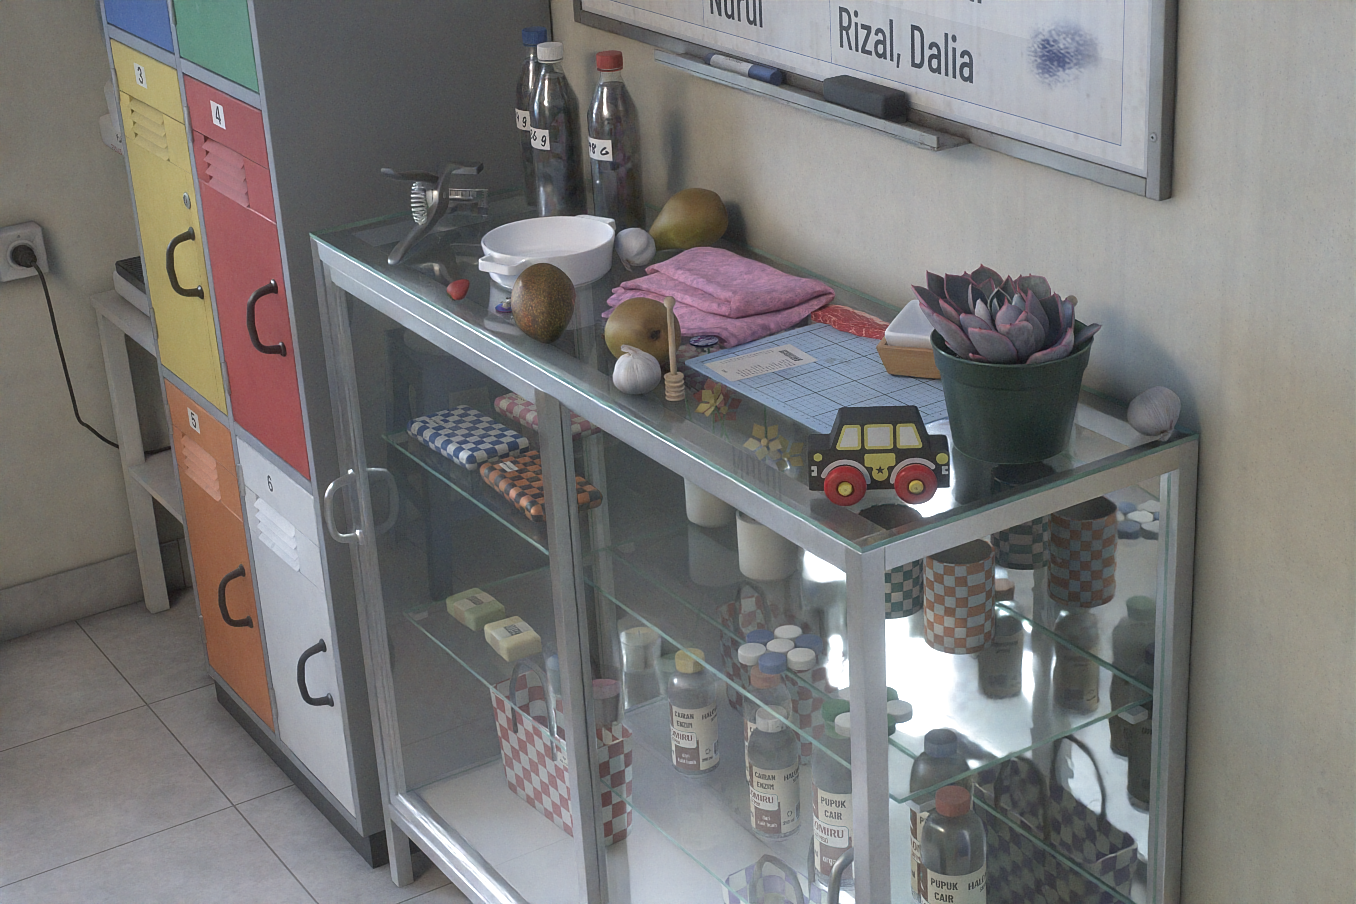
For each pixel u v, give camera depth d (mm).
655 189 2862
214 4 2863
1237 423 2044
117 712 3741
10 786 3535
